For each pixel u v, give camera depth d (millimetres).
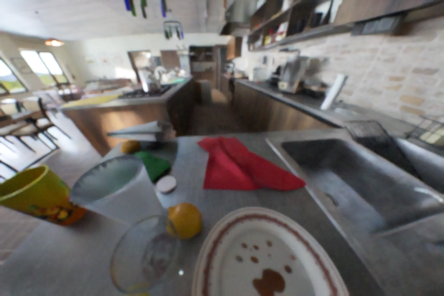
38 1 2009
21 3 1983
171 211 193
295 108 1128
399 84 692
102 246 193
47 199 177
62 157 1772
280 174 319
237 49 3816
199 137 508
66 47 5093
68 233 206
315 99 1140
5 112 1774
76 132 2531
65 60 5085
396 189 330
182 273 169
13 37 3311
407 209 302
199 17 3752
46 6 2208
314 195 269
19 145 2117
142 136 397
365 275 154
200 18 3835
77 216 226
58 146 1953
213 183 306
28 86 3793
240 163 346
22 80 3635
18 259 166
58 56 4773
